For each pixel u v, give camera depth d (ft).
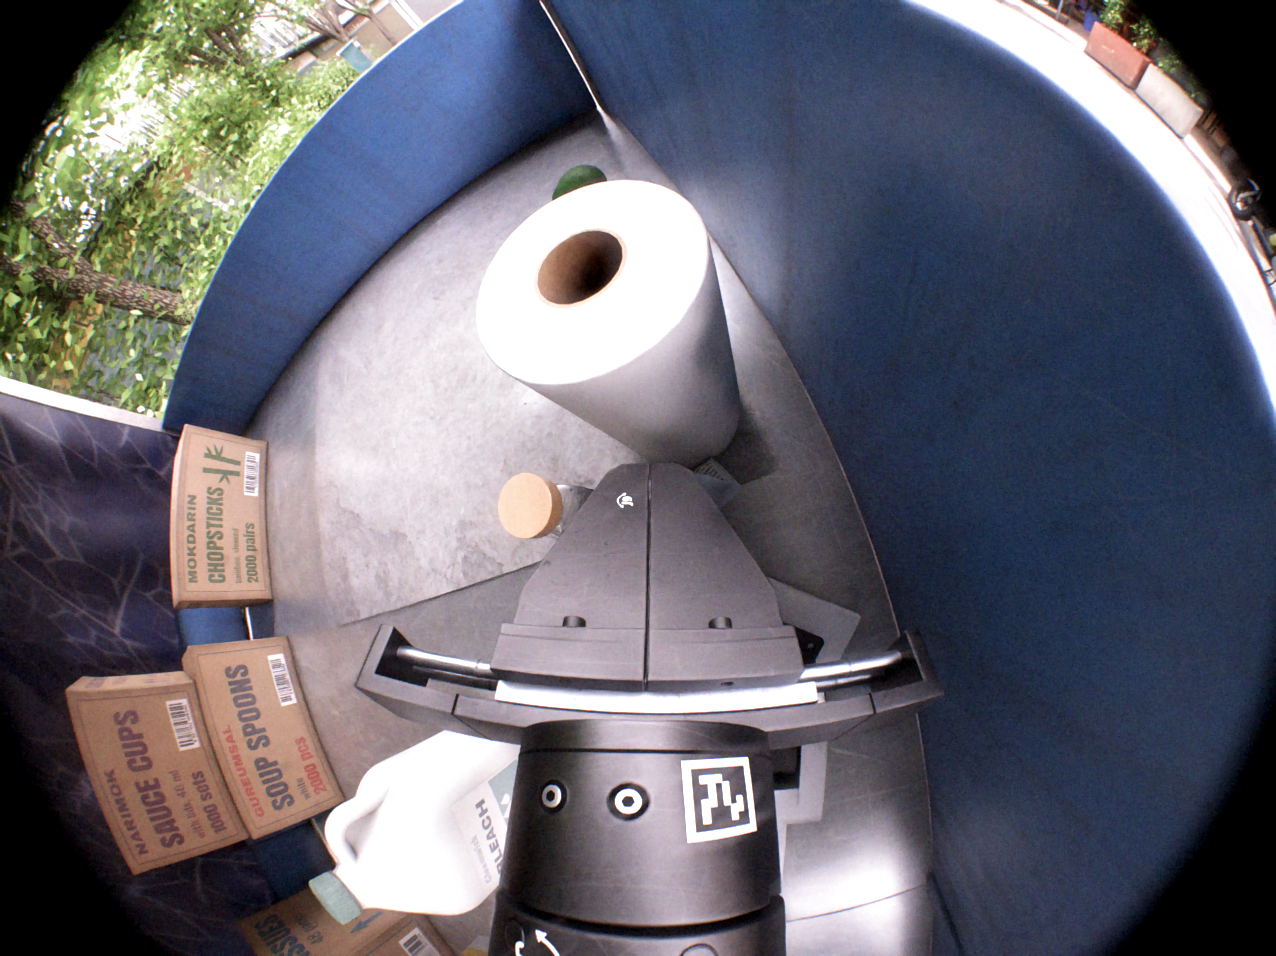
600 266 0.580
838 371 0.722
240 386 2.261
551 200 1.543
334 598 1.687
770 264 0.810
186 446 1.584
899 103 0.178
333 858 1.666
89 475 0.957
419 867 0.568
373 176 1.470
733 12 0.247
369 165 1.389
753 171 0.578
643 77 0.734
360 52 6.224
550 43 1.113
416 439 1.567
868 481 0.796
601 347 0.450
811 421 1.052
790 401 1.080
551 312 0.485
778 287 0.845
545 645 0.251
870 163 0.277
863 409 0.671
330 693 1.667
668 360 0.479
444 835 0.675
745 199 0.711
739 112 0.459
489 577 1.327
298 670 1.844
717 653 0.242
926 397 0.418
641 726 0.178
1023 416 0.236
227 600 1.661
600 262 0.569
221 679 1.256
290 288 1.823
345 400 1.874
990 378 0.270
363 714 1.534
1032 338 0.190
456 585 1.376
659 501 0.404
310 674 1.772
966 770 0.443
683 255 0.434
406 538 1.508
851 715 0.206
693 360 0.528
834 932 0.627
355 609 1.602
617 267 0.579
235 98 4.312
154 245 3.801
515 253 0.533
